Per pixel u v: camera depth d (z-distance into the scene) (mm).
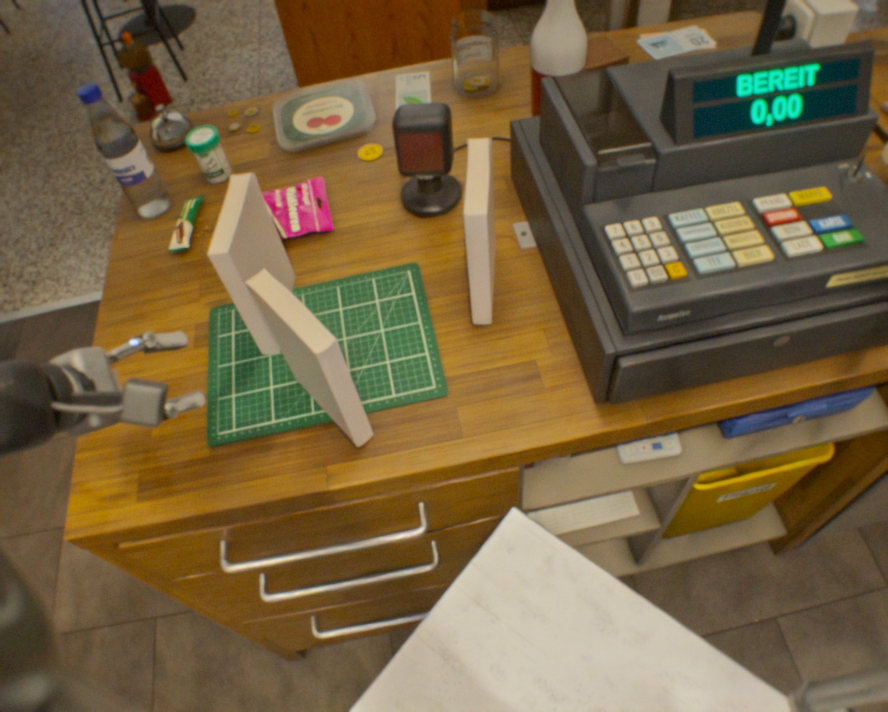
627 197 709
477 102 1082
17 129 2913
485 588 677
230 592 965
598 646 632
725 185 705
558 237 747
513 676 625
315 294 869
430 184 915
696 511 1259
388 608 1197
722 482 1113
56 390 369
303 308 610
